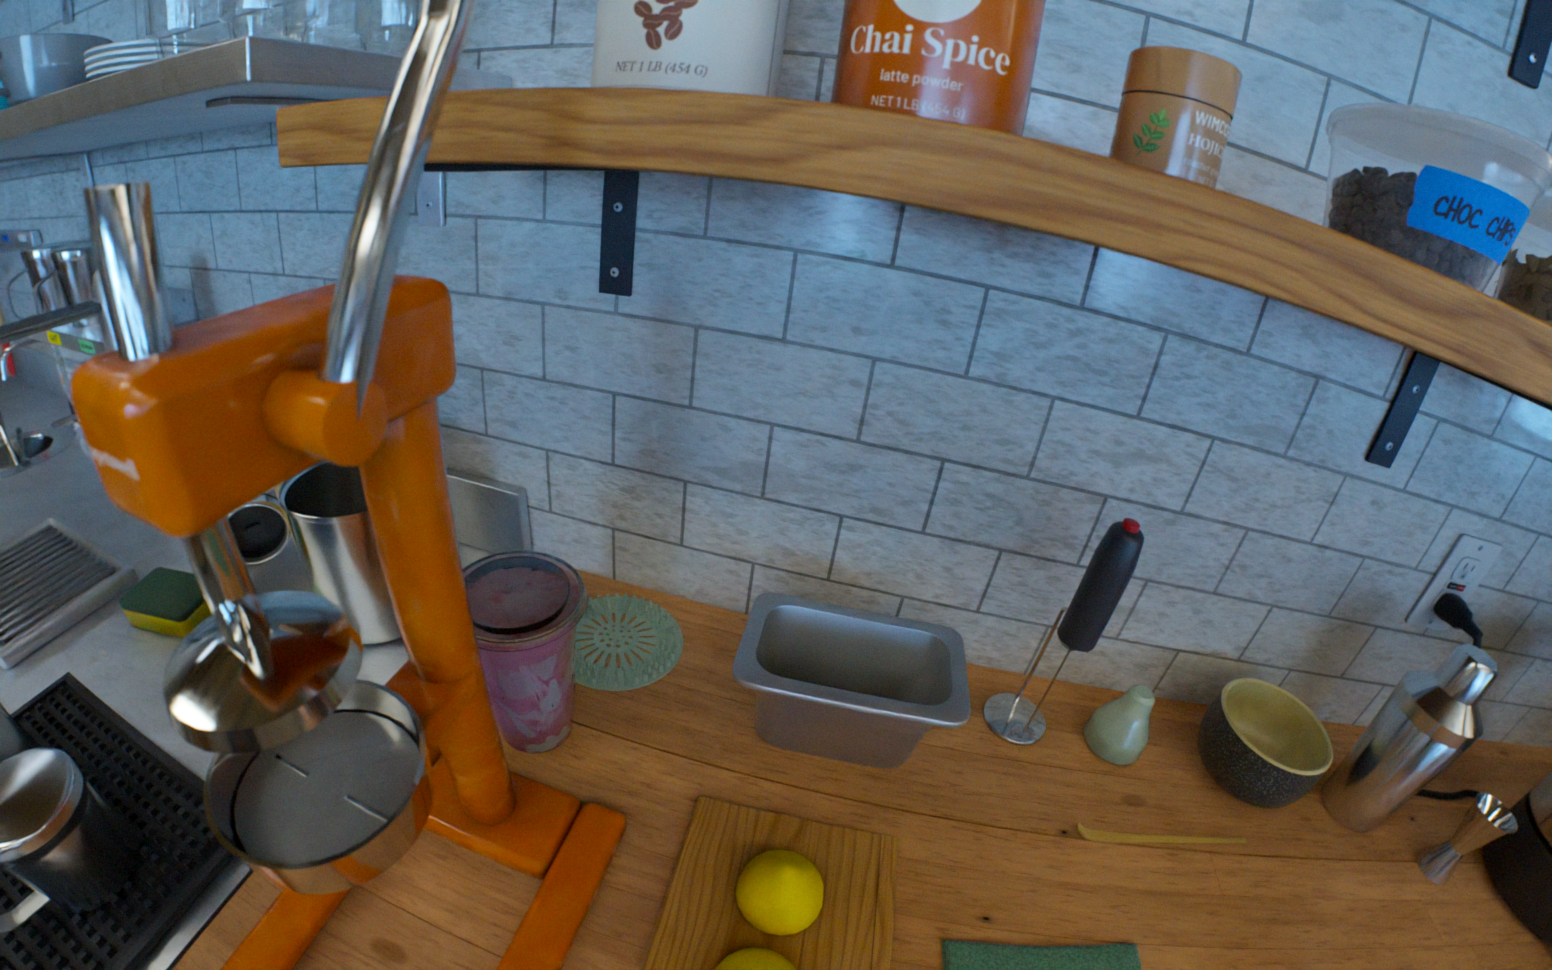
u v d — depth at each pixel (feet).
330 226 1.742
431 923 0.988
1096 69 1.134
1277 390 1.335
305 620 0.602
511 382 1.852
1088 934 1.109
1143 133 0.709
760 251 1.511
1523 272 0.669
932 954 1.077
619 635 1.838
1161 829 1.364
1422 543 1.376
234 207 1.793
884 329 1.531
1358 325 0.574
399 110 0.441
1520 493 1.212
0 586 1.300
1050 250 1.347
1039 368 1.480
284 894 0.876
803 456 1.743
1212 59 0.618
